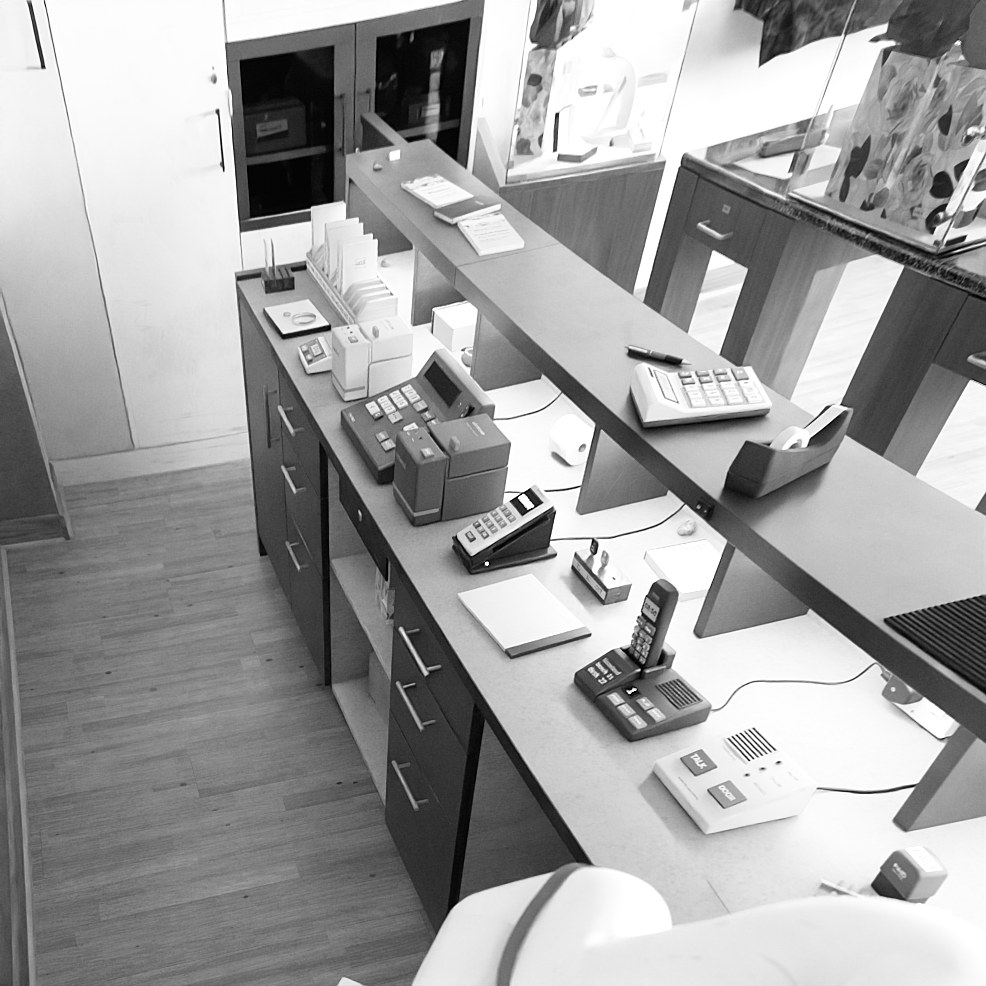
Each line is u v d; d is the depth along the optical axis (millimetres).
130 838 2518
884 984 537
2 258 3401
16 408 3313
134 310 3584
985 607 1173
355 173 2707
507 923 764
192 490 3884
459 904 803
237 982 2165
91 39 3107
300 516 2632
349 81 3313
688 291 3172
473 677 1528
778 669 1481
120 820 2569
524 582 1692
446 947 761
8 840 2397
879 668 1454
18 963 2126
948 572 1236
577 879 706
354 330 2245
